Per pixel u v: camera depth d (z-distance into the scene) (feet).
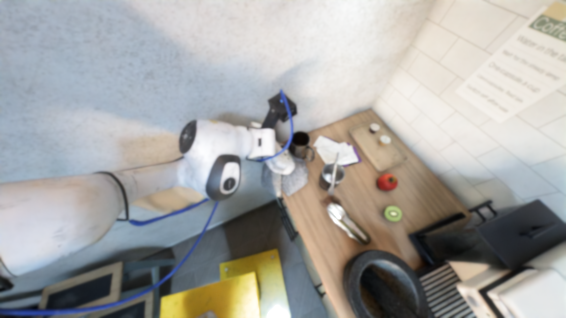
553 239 1.158
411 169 2.267
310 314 3.823
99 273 2.874
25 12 0.743
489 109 1.542
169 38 1.018
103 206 0.753
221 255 4.414
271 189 2.469
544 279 0.952
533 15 1.173
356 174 2.246
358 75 2.019
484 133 1.638
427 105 2.013
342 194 2.120
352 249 1.829
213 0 0.963
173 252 4.459
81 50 0.907
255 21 1.132
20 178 1.332
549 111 1.259
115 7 0.837
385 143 2.343
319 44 1.469
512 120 1.442
